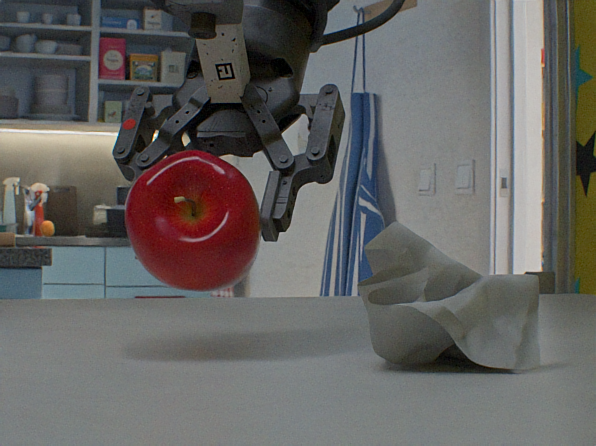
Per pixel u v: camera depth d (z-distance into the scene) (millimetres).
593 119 1381
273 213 667
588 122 1390
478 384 545
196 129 712
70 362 612
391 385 541
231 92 708
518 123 2864
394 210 3349
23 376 547
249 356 662
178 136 709
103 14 5138
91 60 4813
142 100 735
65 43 5070
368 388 530
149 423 423
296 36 734
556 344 746
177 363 620
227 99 712
